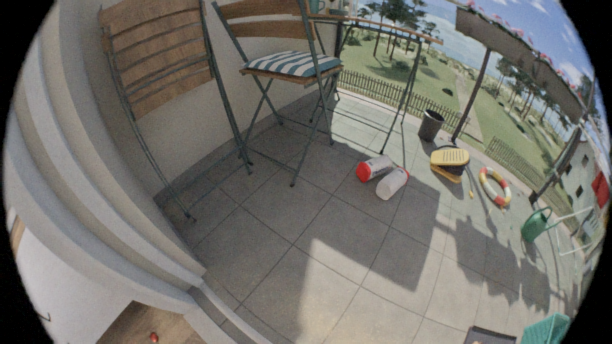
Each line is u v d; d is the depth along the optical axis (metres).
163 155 0.696
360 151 1.112
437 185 0.947
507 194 0.855
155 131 0.615
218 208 0.799
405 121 1.426
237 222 0.759
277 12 0.451
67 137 0.116
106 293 0.246
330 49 1.408
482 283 0.525
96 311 0.192
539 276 0.397
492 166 1.118
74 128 0.126
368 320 0.505
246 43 0.780
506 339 0.252
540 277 0.388
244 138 1.105
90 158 0.171
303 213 0.809
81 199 0.154
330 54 1.447
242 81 0.895
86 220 0.178
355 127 1.294
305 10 0.411
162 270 0.403
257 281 0.597
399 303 0.538
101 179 0.202
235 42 0.658
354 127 1.293
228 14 0.518
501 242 0.652
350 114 1.421
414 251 0.684
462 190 0.925
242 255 0.662
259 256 0.665
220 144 0.976
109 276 0.195
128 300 0.326
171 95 0.525
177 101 0.647
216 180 0.911
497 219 0.763
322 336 0.470
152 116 0.575
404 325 0.475
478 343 0.301
